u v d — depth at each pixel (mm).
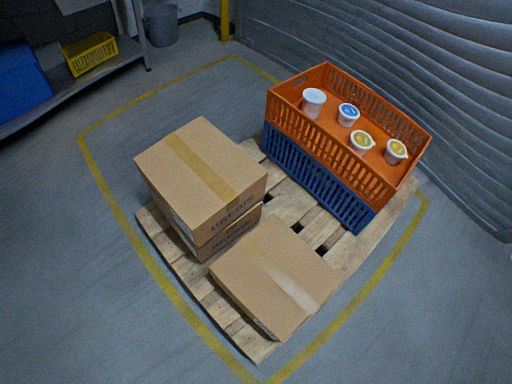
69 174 1400
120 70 1972
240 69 1940
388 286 1101
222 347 965
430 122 1270
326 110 1175
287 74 1923
